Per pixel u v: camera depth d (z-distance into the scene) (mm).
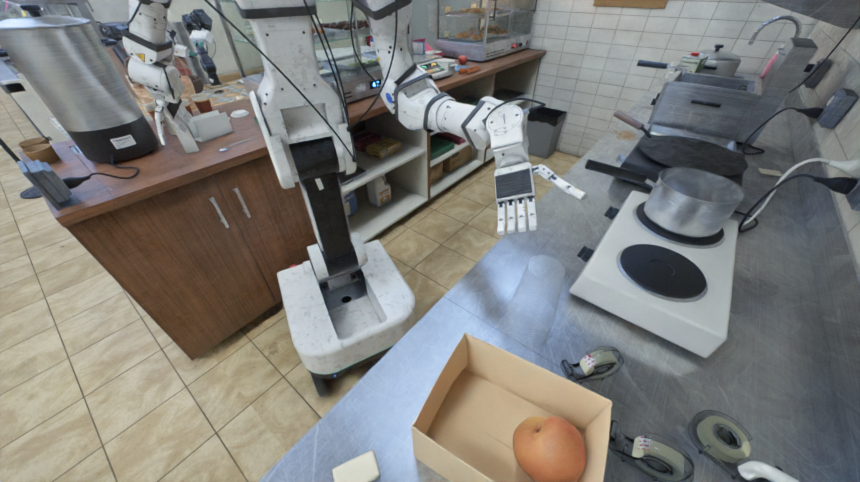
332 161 896
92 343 1609
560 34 2836
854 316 562
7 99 4856
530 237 837
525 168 656
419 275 1972
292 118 810
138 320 1717
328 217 1022
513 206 639
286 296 1356
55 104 1017
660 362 565
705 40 2295
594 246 809
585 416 451
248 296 1538
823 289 676
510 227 599
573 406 452
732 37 2206
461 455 452
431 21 3595
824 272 701
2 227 2360
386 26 744
